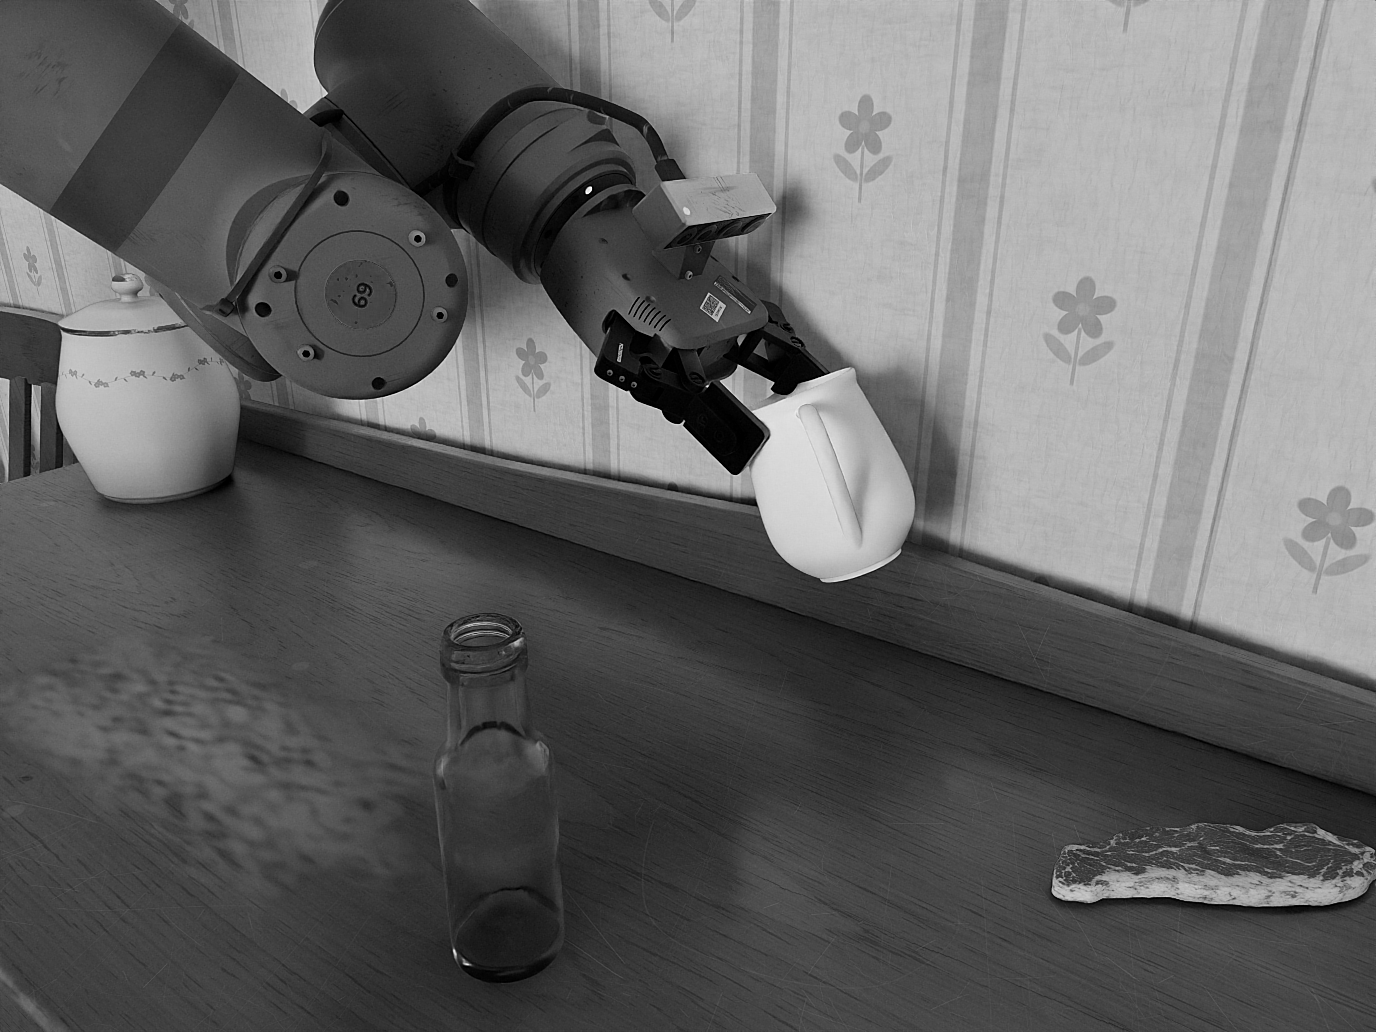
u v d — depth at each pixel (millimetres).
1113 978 393
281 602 675
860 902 429
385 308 451
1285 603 528
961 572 584
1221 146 482
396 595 685
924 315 592
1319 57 451
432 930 414
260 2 837
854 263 608
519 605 672
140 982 390
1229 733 524
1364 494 493
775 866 449
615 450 765
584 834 468
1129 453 550
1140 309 525
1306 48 452
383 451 861
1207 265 501
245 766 513
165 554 743
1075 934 414
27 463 1243
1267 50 460
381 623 649
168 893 433
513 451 829
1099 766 516
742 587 681
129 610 664
